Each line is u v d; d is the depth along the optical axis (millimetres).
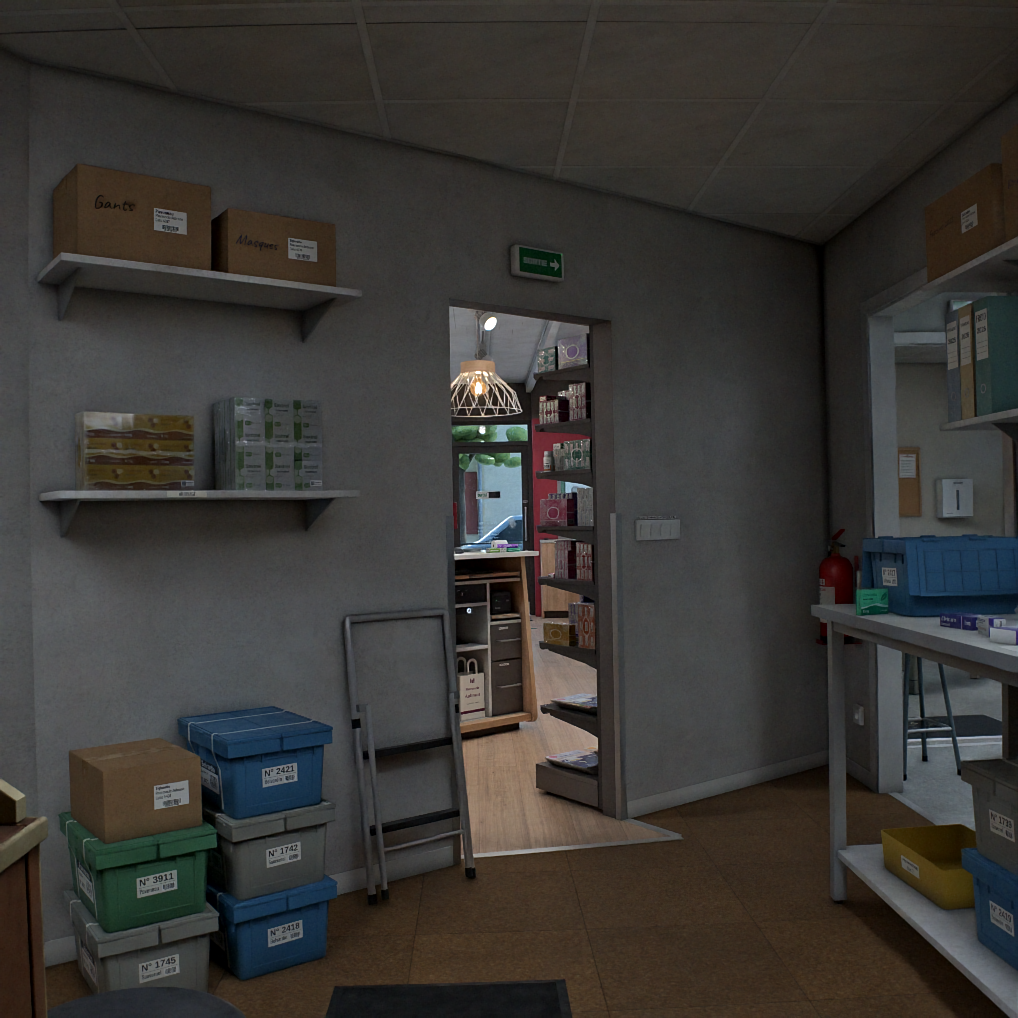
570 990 2534
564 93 3046
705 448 4313
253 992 2546
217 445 2964
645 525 4064
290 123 3184
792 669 4641
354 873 3269
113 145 2850
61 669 2743
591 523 4133
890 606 2807
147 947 2443
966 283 2962
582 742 5405
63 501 2716
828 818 3929
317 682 3207
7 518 2637
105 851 2375
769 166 3717
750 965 2648
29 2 2401
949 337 2995
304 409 2959
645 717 4071
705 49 2763
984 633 2243
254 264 2829
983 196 2708
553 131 3351
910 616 2690
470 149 3502
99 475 2650
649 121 3277
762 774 4499
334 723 3240
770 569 4558
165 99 2943
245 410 2856
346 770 3262
